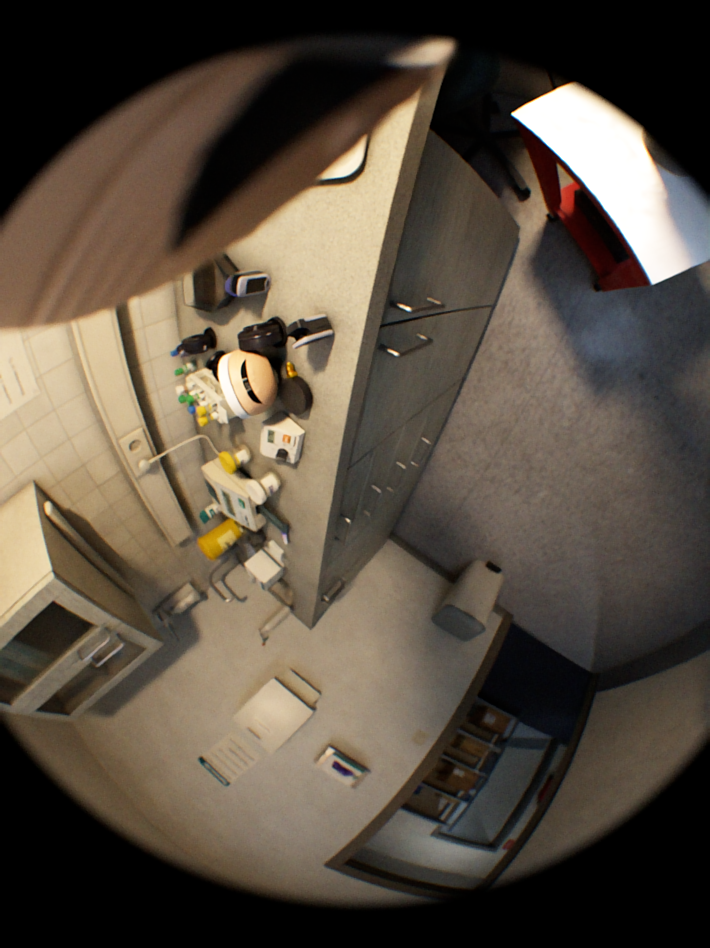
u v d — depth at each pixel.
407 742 1.103
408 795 0.856
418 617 1.656
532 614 1.603
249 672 1.248
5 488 0.350
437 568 1.910
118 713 0.816
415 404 0.750
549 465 1.111
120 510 0.761
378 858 1.094
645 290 0.525
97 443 0.591
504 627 1.651
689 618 0.787
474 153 0.517
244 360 0.377
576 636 1.432
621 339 0.679
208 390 0.553
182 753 0.807
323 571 0.878
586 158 0.145
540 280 0.762
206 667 1.199
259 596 1.568
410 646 1.518
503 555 1.528
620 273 0.311
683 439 0.645
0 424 0.296
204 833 0.466
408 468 1.153
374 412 0.561
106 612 0.488
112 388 0.522
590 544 1.128
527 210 0.630
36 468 0.433
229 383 0.371
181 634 1.282
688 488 0.684
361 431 0.562
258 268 0.369
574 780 0.731
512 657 1.986
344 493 0.687
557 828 0.447
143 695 0.959
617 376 0.752
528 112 0.135
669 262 0.162
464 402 1.231
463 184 0.300
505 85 0.254
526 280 0.794
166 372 0.686
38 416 0.394
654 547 0.882
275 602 1.565
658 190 0.104
